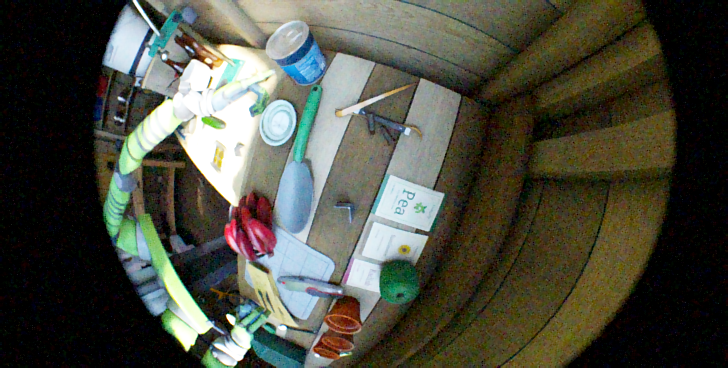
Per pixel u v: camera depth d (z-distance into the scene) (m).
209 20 0.329
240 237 0.188
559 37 0.106
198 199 1.042
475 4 0.170
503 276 0.162
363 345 0.223
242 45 0.565
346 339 0.173
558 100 0.149
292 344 0.195
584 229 0.074
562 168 0.122
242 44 0.553
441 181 0.301
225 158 0.393
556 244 0.106
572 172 0.105
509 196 0.185
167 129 0.153
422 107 0.320
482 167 0.289
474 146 0.310
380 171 0.303
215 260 0.427
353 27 0.328
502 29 0.186
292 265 0.266
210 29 0.409
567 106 0.143
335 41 0.406
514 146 0.212
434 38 0.283
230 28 0.404
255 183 0.295
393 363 0.121
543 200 0.167
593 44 0.065
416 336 0.158
